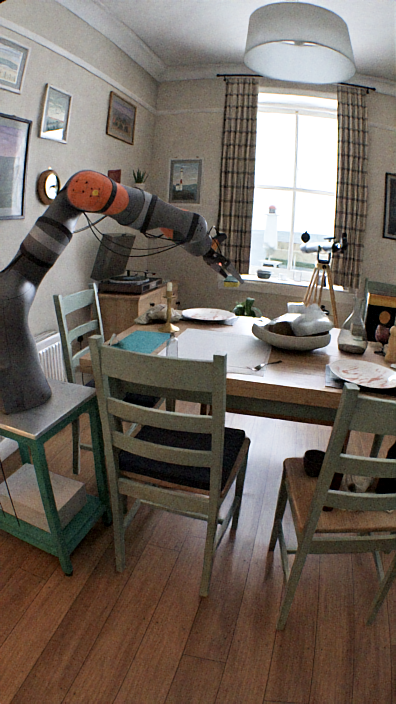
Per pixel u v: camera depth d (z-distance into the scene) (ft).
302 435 7.961
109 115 7.746
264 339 4.894
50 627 3.333
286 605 3.489
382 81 8.119
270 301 11.910
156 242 12.050
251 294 11.971
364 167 9.345
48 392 4.102
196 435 4.646
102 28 5.903
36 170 5.946
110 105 7.636
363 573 4.361
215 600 4.036
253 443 7.601
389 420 2.512
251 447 7.457
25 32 3.869
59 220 3.437
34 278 3.728
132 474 4.014
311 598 4.035
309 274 12.211
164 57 8.566
